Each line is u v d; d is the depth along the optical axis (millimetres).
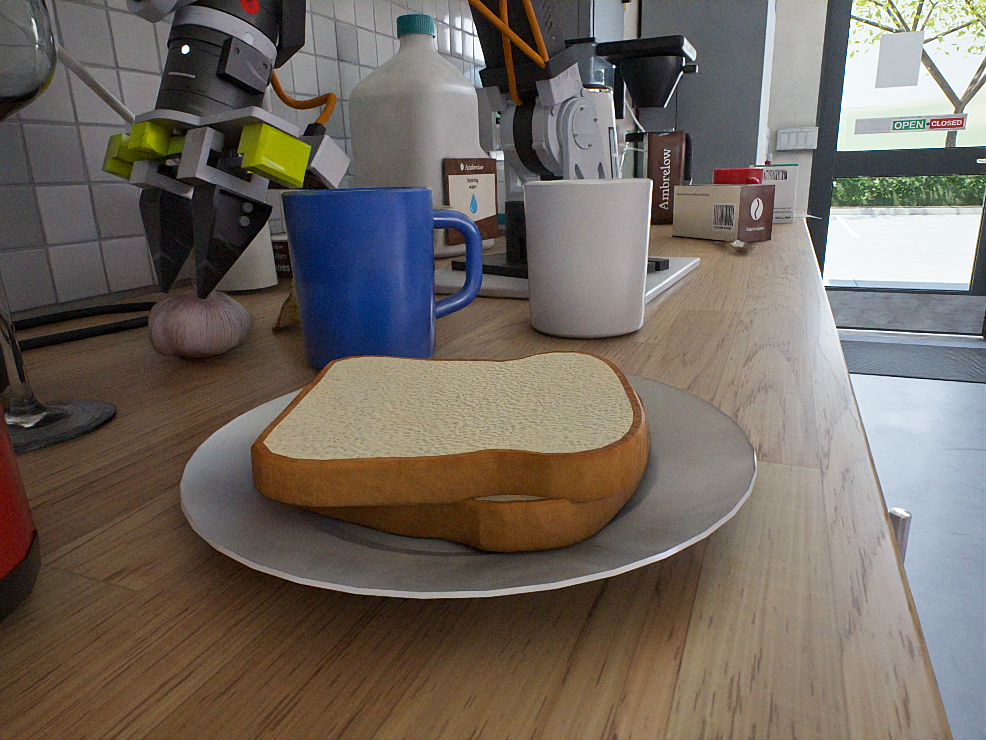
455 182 828
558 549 172
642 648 151
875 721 129
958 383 3161
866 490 219
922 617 1559
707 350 391
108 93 451
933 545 1847
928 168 3803
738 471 200
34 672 149
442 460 176
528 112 589
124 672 148
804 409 293
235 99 377
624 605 166
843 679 140
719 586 172
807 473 233
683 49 1306
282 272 724
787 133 3815
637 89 1387
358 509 194
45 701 141
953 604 1601
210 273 374
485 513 172
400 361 265
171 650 155
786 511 208
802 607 163
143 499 229
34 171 555
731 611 162
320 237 340
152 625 164
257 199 376
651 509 190
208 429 291
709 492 191
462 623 161
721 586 172
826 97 3898
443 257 847
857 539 191
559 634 156
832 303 4179
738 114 2515
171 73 369
